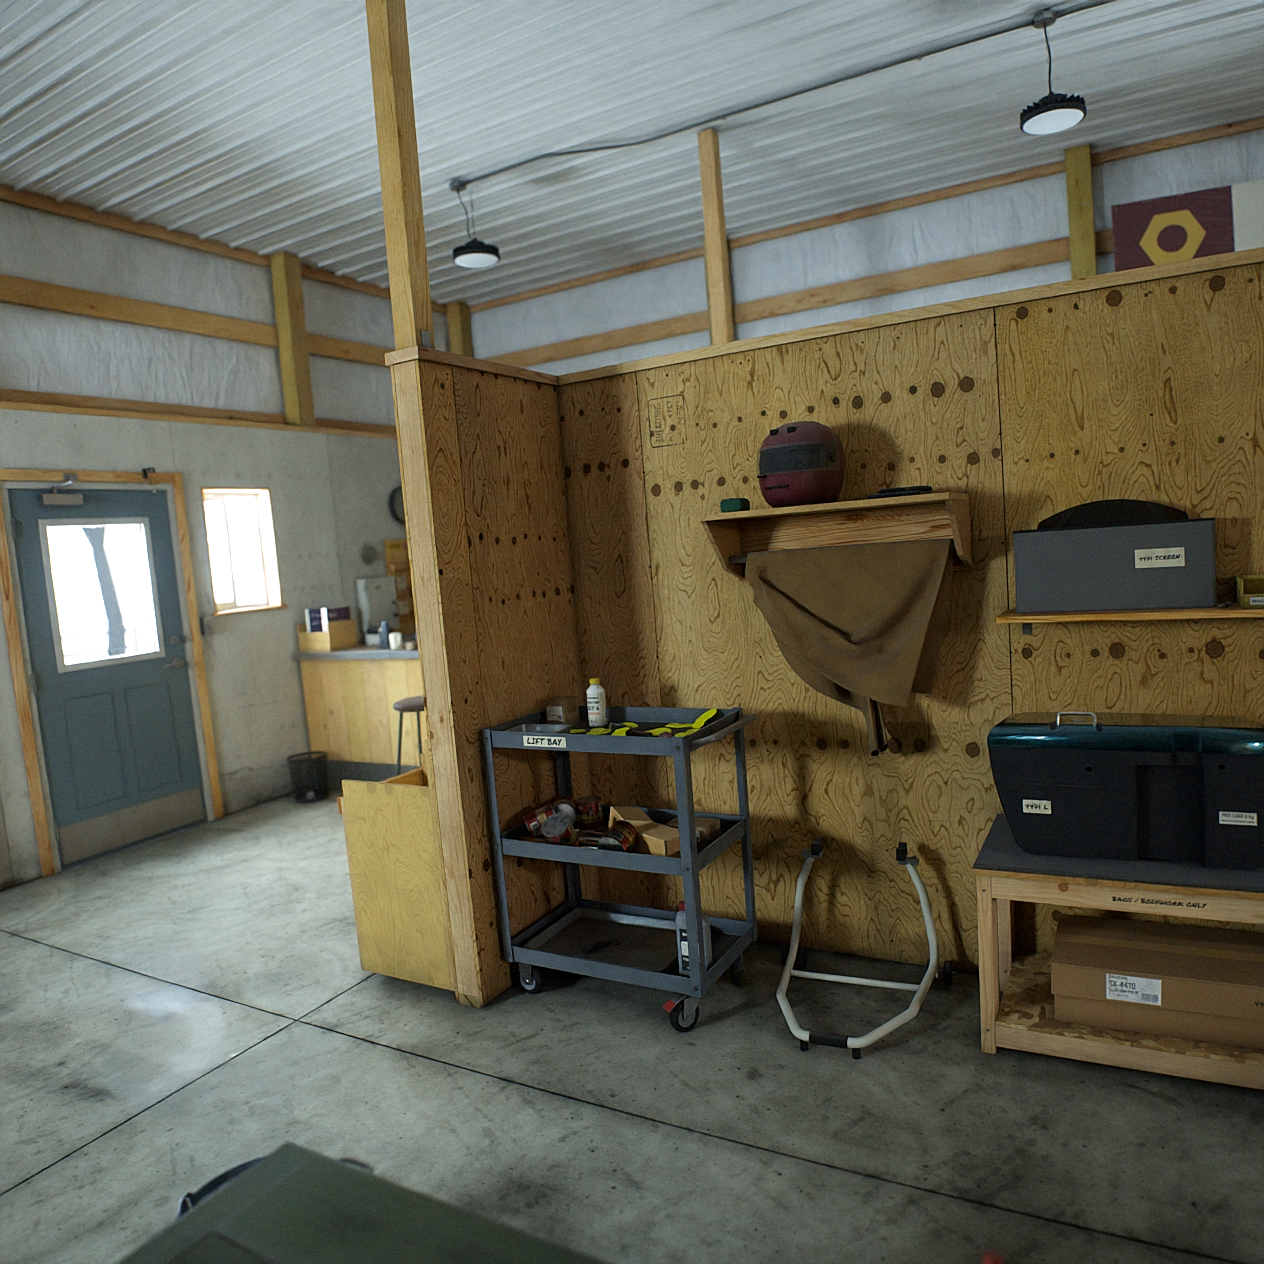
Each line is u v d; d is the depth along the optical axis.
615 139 4.878
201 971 3.403
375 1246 1.212
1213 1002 2.235
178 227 5.492
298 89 4.057
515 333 7.671
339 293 6.790
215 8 3.395
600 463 3.379
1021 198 5.696
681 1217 1.961
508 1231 1.225
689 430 3.189
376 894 3.152
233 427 5.751
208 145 4.506
